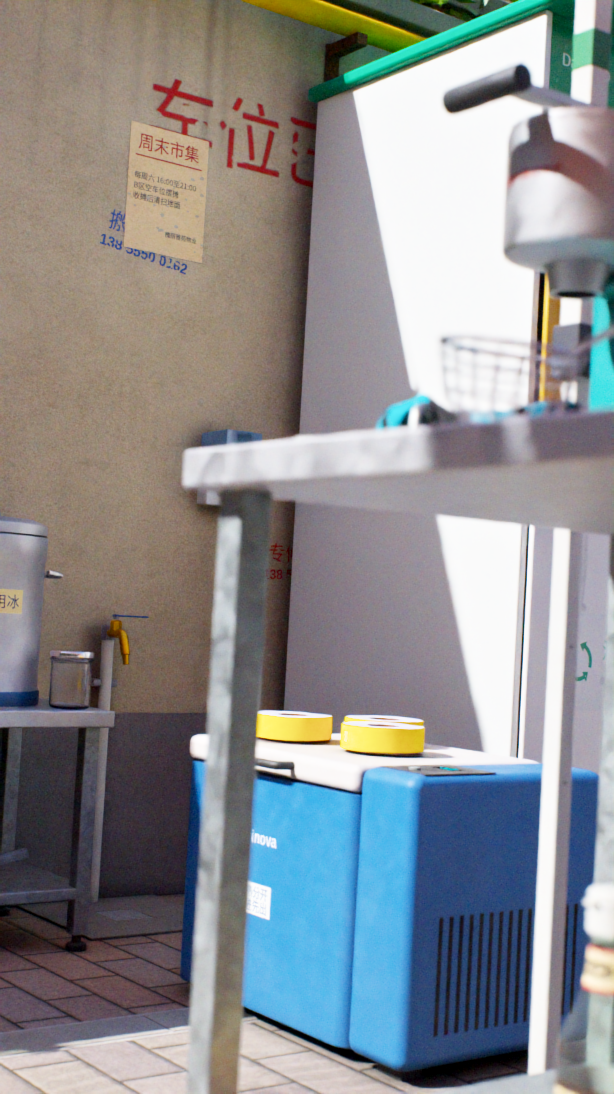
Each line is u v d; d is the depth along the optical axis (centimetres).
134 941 295.4
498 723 299.1
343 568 343.7
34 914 313.9
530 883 226.7
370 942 218.6
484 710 302.6
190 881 258.8
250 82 359.1
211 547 352.0
